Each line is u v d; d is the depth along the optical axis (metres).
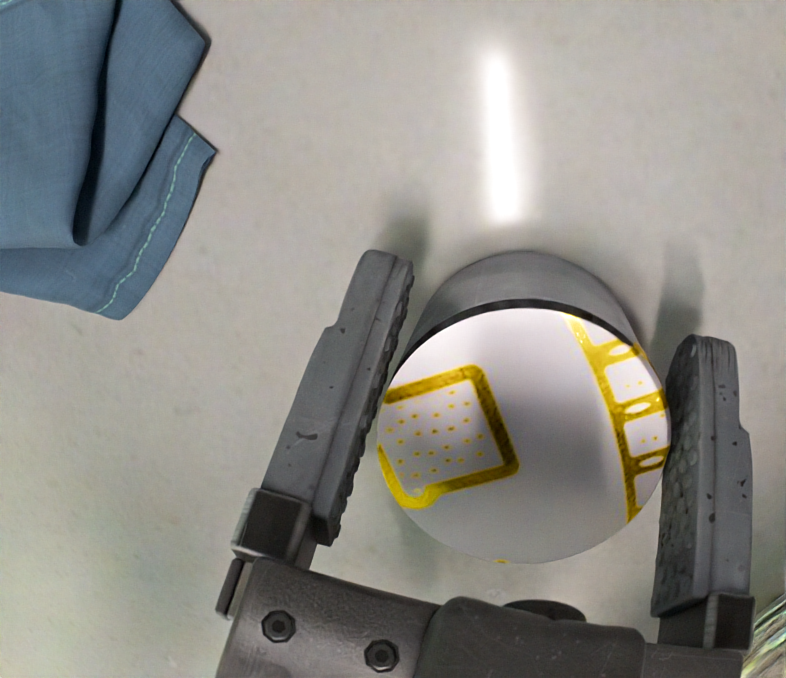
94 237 0.158
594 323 0.113
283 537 0.092
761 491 0.171
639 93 0.140
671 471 0.117
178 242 0.176
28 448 0.219
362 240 0.166
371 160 0.158
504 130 0.150
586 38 0.138
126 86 0.152
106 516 0.222
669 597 0.100
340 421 0.106
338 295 0.173
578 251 0.157
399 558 0.202
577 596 0.196
